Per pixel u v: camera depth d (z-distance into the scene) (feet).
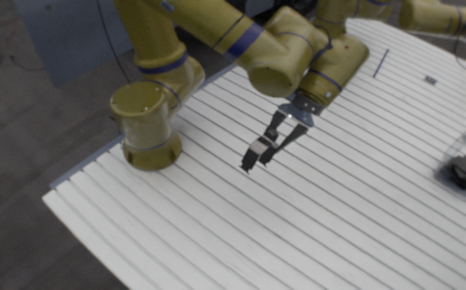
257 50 2.050
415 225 3.237
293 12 2.348
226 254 3.037
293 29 2.306
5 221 5.529
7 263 5.026
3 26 9.926
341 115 4.197
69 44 4.846
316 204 3.394
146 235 3.127
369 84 4.614
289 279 2.892
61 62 4.934
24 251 5.196
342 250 3.073
